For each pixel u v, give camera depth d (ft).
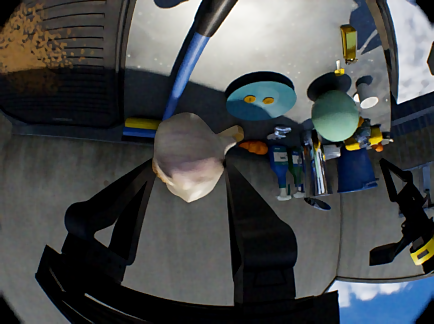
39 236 0.803
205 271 1.787
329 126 0.862
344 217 4.540
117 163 1.552
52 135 1.099
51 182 1.062
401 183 2.667
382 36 1.407
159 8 0.403
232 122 1.538
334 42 0.513
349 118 0.757
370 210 3.644
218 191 2.156
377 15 0.951
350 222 4.272
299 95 1.054
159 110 1.234
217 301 1.736
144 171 0.324
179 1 0.387
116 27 0.423
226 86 0.991
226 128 1.676
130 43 0.553
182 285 1.582
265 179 2.686
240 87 0.908
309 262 3.064
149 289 1.365
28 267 0.514
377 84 0.698
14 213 0.614
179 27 0.523
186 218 1.844
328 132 0.898
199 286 1.685
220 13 0.396
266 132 1.803
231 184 0.277
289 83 0.929
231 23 0.518
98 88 0.785
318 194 1.501
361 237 3.710
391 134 3.084
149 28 0.496
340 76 0.759
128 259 0.254
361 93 0.753
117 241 0.270
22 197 0.757
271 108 1.226
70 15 0.233
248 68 0.818
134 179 0.288
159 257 1.554
